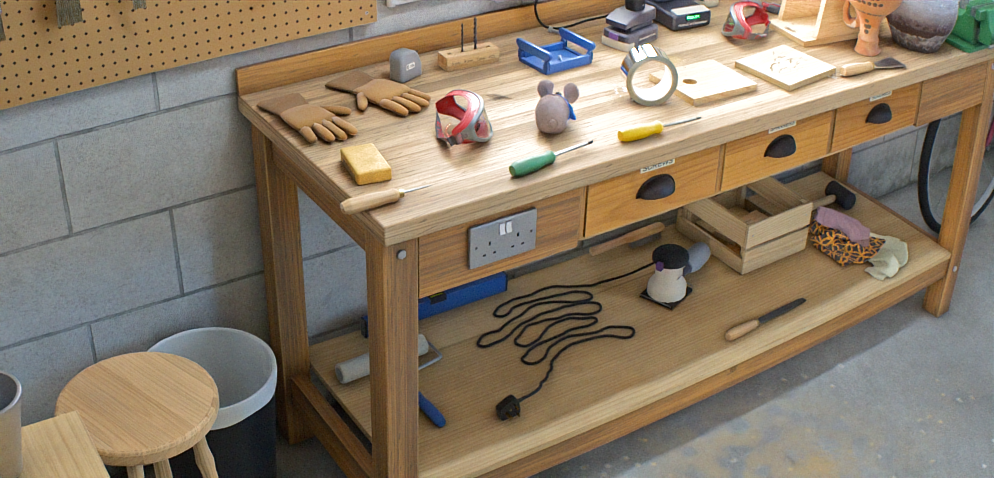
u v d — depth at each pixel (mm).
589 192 2138
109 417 2008
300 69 2453
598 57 2498
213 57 2350
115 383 2093
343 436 2521
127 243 2486
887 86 2369
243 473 2481
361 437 2832
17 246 2375
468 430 2480
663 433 2748
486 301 2900
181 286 2595
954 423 2630
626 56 2268
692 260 2892
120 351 2603
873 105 2430
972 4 2443
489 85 2393
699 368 2595
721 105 2256
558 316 2810
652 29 2545
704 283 2896
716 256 2993
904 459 2548
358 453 2469
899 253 2906
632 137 2124
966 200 2833
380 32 2516
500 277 2903
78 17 2153
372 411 2235
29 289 2432
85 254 2453
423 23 2552
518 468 2433
